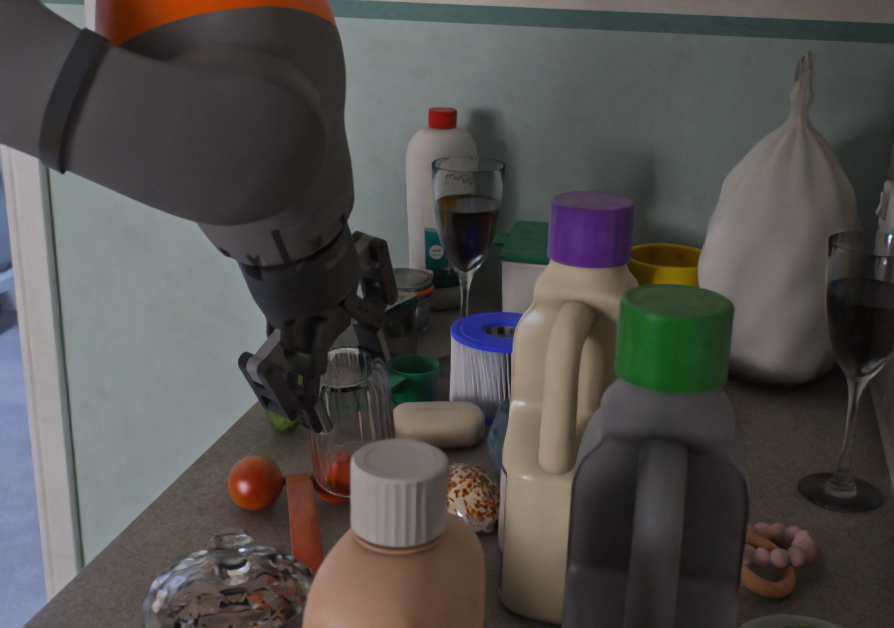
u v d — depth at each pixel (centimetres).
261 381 75.5
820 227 114.7
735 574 60.6
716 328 56.7
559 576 79.0
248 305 160.0
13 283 379.4
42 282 165.4
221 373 164.6
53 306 166.7
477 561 50.2
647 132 138.9
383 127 147.0
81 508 178.6
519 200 145.5
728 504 59.2
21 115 55.1
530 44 139.1
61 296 167.3
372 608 45.4
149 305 164.1
